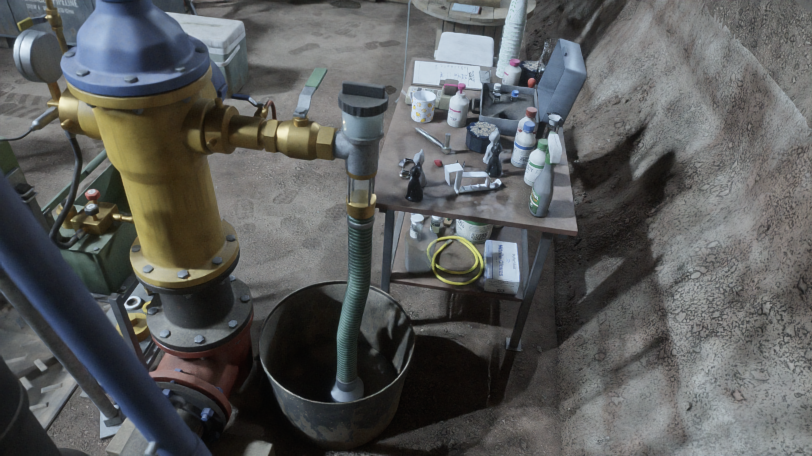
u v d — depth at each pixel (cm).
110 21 105.5
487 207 160.1
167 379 155.0
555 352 217.7
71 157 295.3
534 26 470.2
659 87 264.3
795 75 168.0
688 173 214.5
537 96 216.1
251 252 249.3
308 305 196.3
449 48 251.6
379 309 196.8
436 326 223.7
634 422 171.2
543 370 210.8
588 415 185.3
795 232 146.7
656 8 285.5
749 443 135.3
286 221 267.1
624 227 230.6
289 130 119.2
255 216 268.4
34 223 53.5
